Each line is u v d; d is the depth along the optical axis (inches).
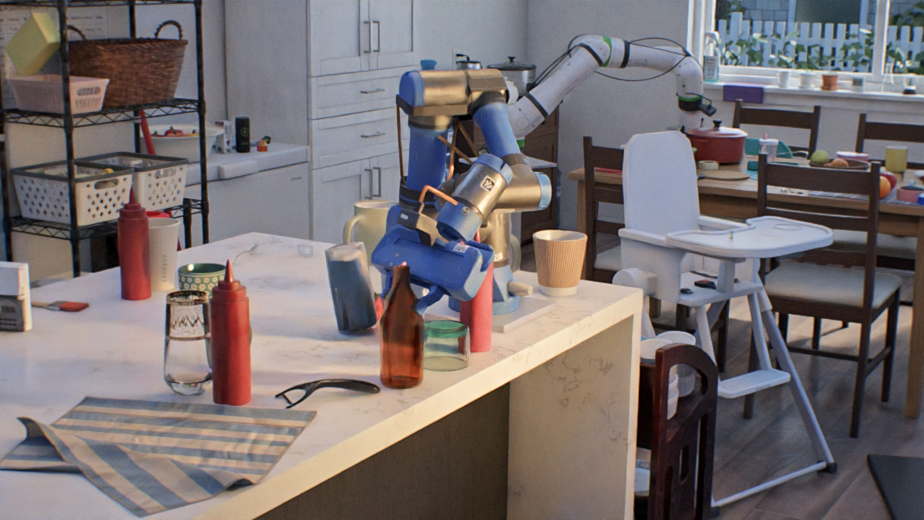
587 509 106.54
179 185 151.76
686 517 112.78
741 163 210.97
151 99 148.62
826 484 158.62
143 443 68.40
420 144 87.72
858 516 149.57
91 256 152.28
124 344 85.83
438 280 76.31
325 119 210.44
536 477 108.47
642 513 112.94
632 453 104.49
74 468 64.46
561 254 98.39
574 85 205.58
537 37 300.63
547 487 108.11
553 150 286.71
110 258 152.20
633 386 102.89
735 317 232.43
